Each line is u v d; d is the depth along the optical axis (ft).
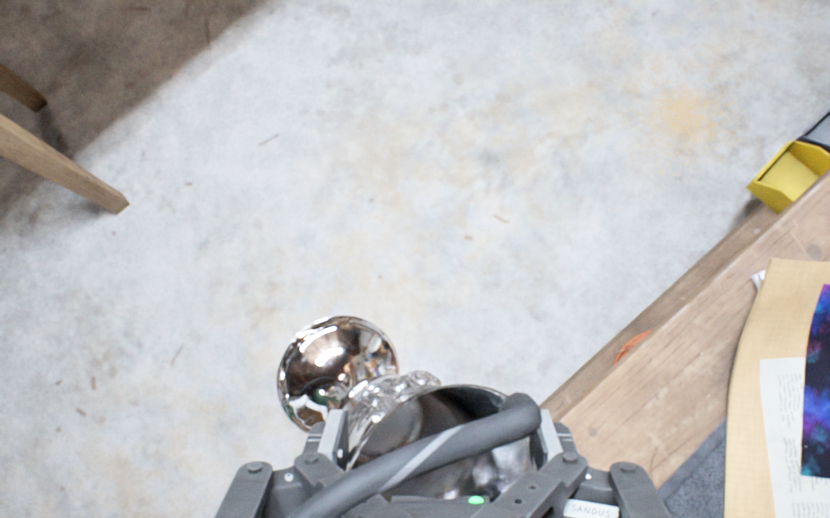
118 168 5.265
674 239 4.920
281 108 5.265
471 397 0.999
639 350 1.919
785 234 1.946
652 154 5.032
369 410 1.000
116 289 5.109
